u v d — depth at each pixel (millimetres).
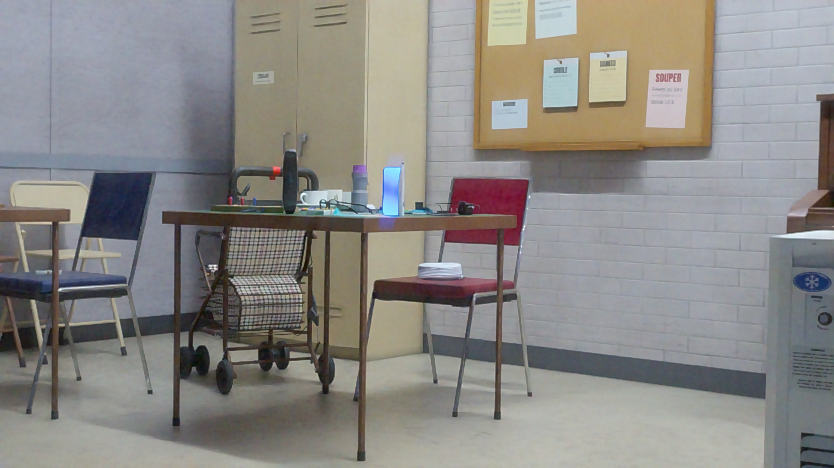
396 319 5423
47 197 5324
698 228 4638
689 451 3526
